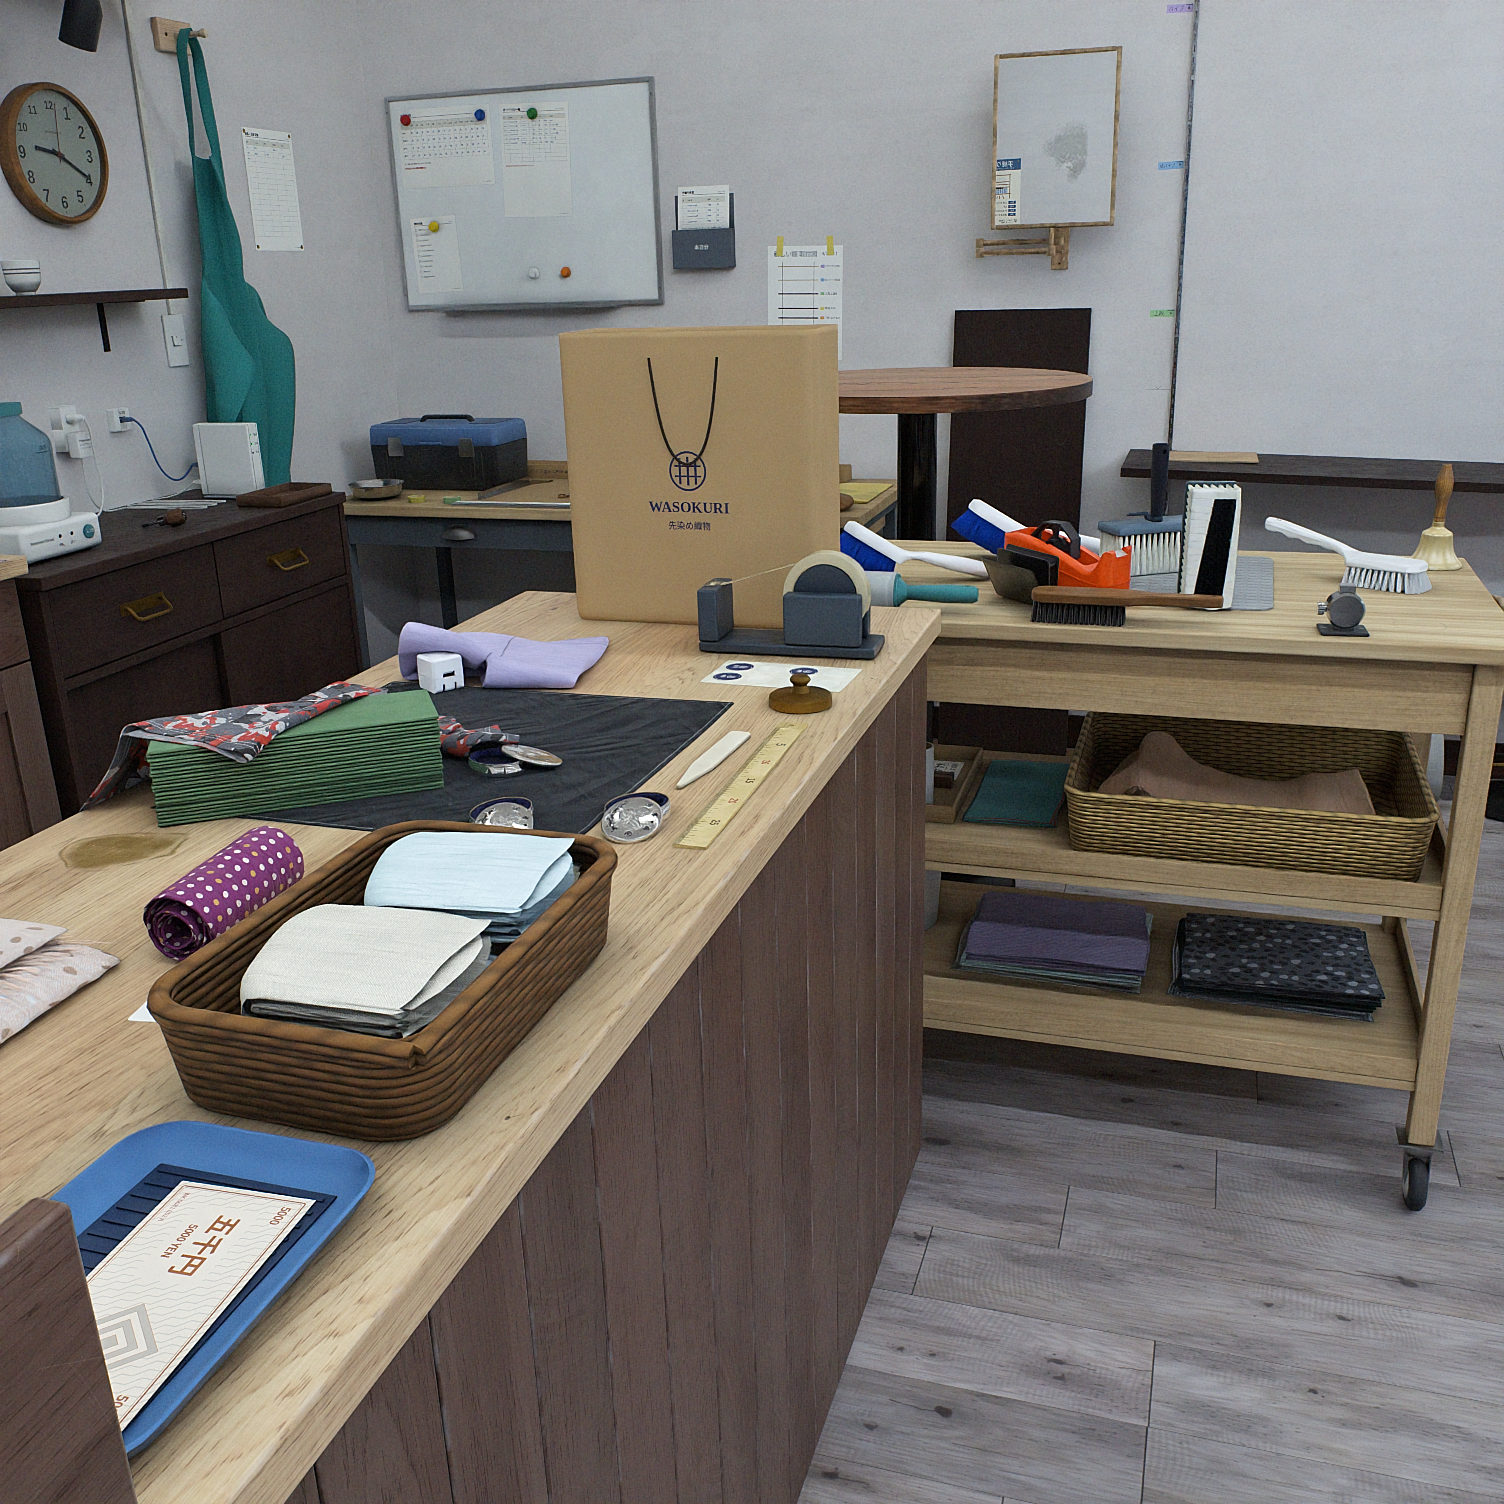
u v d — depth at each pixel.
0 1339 0.430
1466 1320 1.842
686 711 1.458
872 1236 1.798
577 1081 0.824
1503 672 1.802
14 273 2.804
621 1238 0.954
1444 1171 2.140
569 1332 0.880
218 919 0.952
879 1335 1.855
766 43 3.674
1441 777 3.380
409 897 0.871
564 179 3.943
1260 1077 2.400
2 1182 0.731
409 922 0.840
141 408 3.305
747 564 1.754
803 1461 1.523
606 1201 0.924
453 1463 0.744
